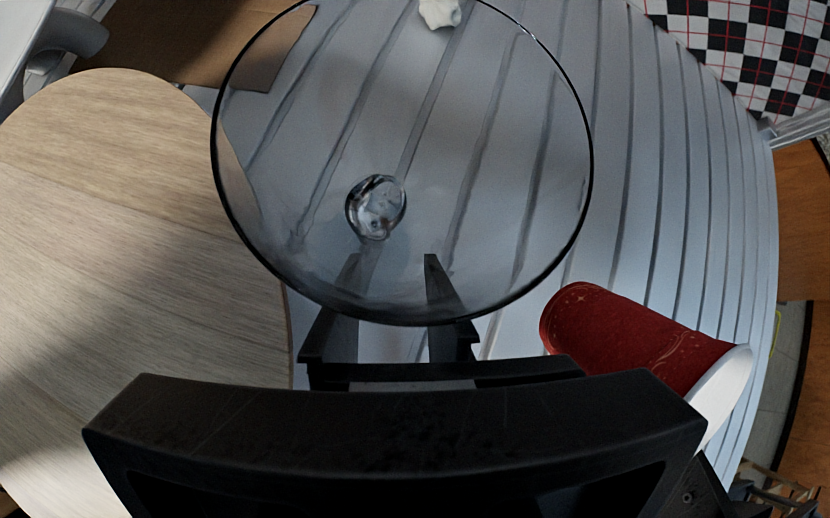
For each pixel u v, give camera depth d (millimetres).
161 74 253
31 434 90
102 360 112
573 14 375
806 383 1503
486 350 305
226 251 132
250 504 51
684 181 381
